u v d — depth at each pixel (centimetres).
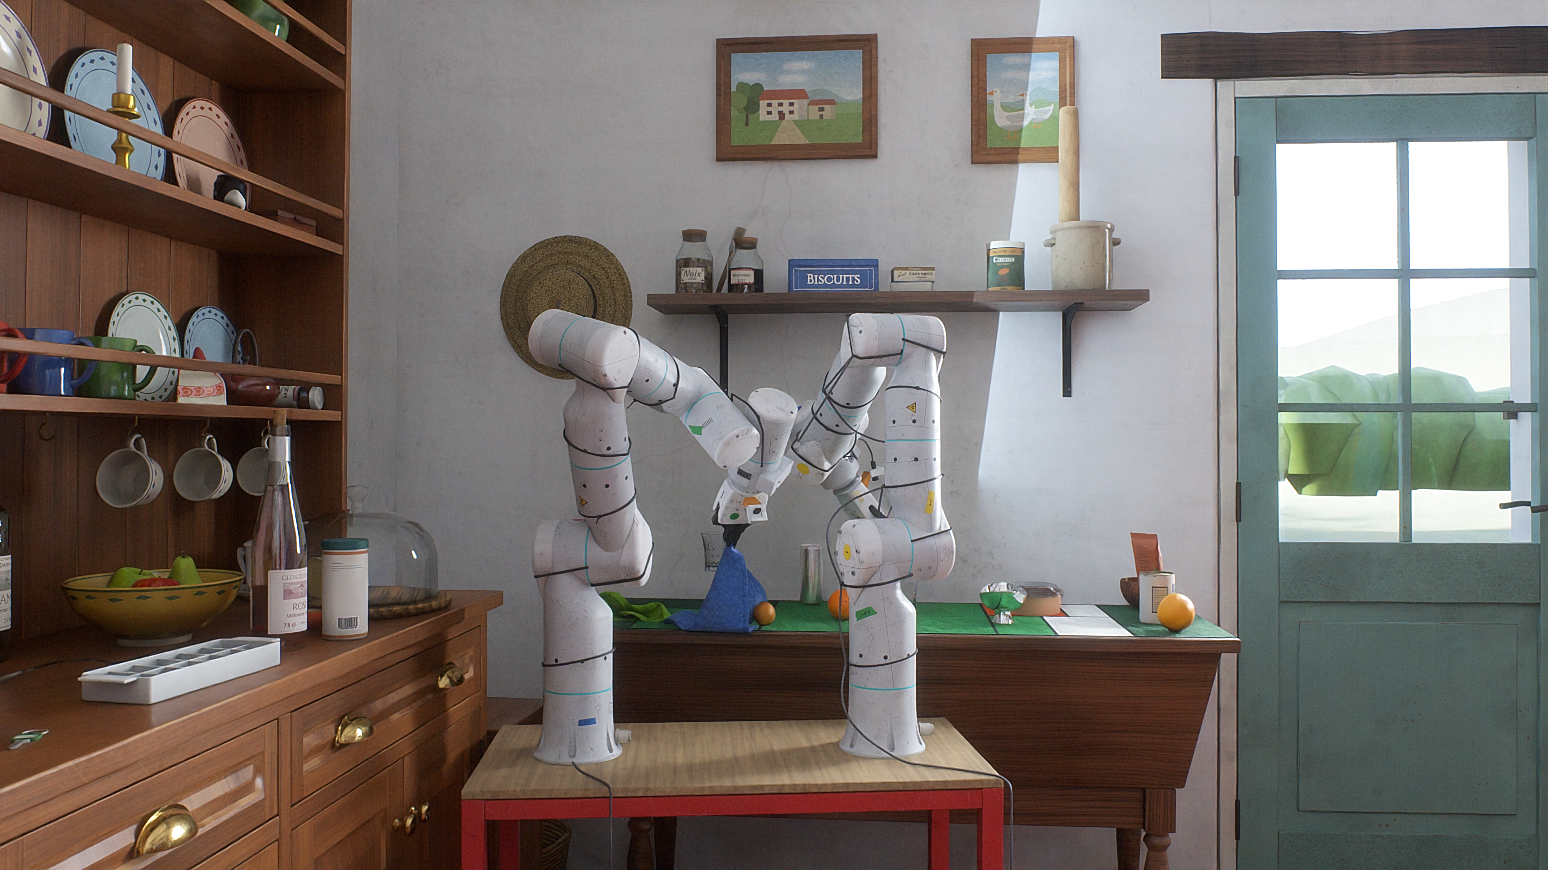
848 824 297.8
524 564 306.8
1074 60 293.0
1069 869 292.4
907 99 298.9
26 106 170.3
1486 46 284.8
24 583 173.0
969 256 296.9
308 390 229.5
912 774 197.1
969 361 296.5
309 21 215.2
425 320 310.2
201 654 147.9
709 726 230.1
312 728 159.9
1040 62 294.4
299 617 165.5
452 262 309.7
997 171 296.5
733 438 216.5
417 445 310.0
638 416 304.4
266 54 207.5
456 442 309.0
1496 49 284.6
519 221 308.2
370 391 294.9
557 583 205.2
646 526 208.9
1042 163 295.4
